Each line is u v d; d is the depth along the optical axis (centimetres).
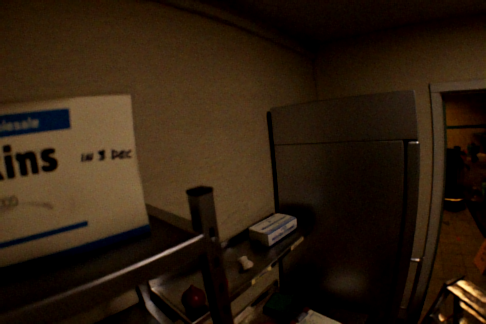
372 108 81.8
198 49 85.3
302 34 142.7
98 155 26.5
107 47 58.4
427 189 125.0
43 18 42.7
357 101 85.6
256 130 112.8
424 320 100.5
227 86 97.7
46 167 21.6
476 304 73.8
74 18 49.5
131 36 64.0
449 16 94.0
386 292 83.8
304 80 156.8
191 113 83.3
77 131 24.5
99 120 26.6
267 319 99.6
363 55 142.2
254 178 111.1
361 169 88.6
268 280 120.8
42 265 20.2
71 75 51.0
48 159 21.8
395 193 79.6
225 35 96.8
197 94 85.4
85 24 52.3
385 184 82.2
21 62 40.2
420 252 129.8
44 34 43.8
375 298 87.7
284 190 117.2
